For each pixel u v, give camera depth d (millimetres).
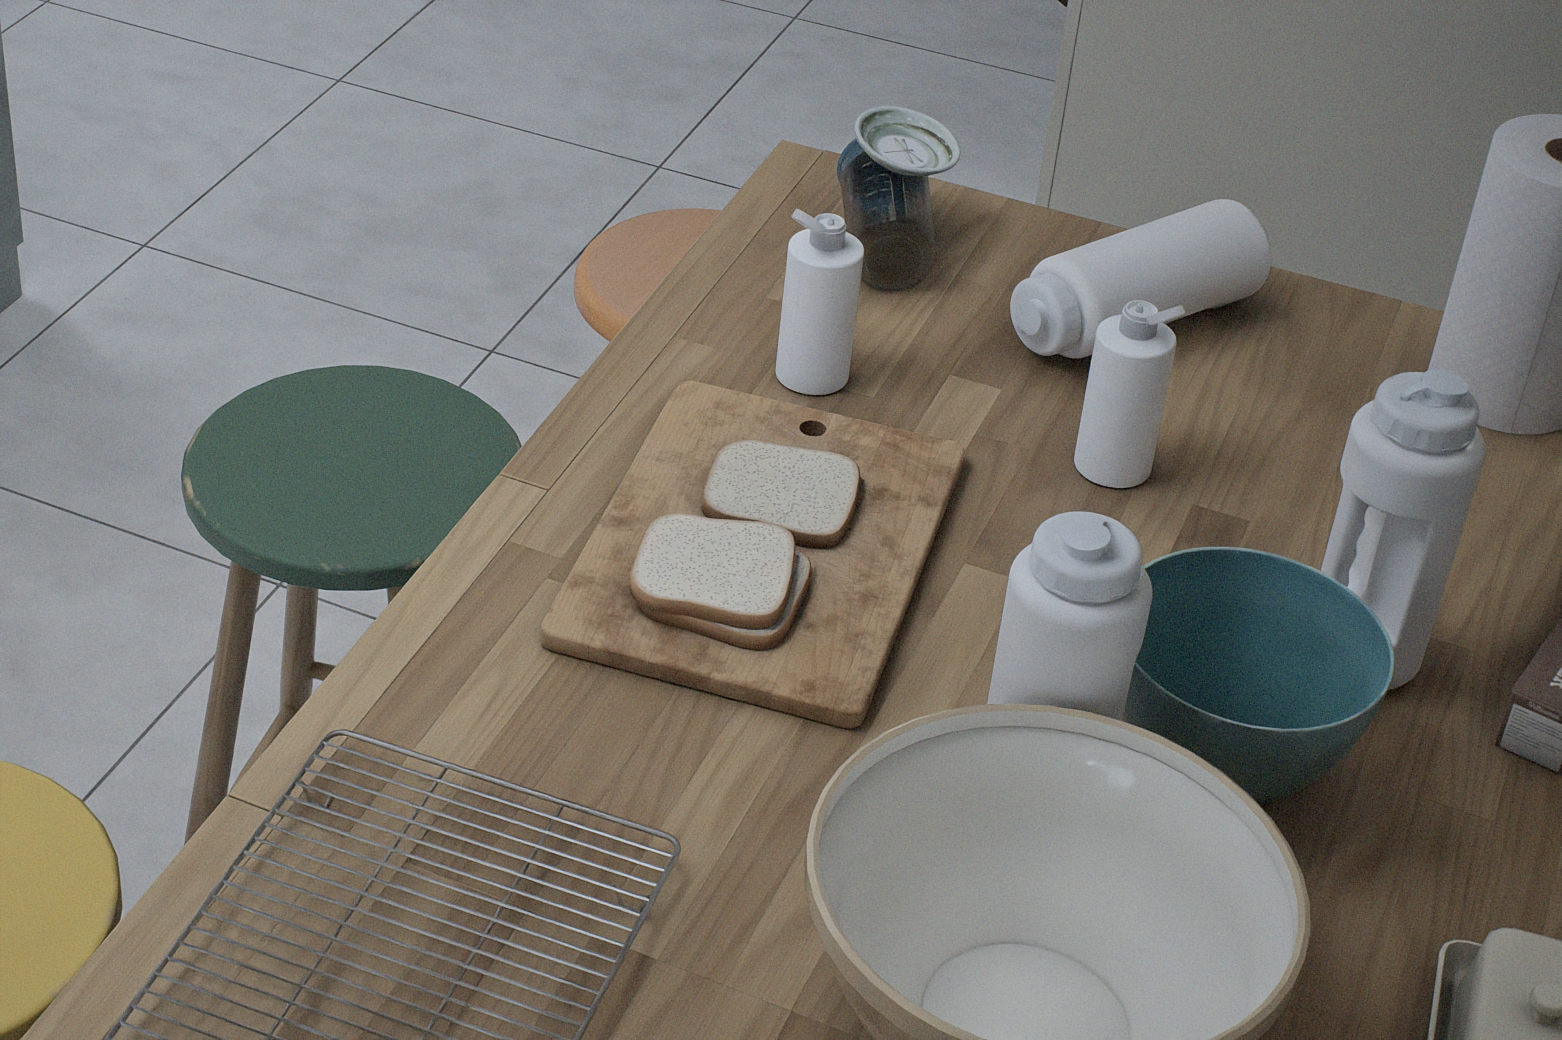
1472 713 1829
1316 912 1669
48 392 3642
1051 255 2309
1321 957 1637
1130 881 1615
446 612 1886
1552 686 1776
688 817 1723
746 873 1682
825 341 2088
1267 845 1534
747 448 2008
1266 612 1792
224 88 4370
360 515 2393
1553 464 2074
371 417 2519
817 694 1799
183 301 3839
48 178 4115
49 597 3281
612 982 1604
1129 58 3454
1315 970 1628
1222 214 2204
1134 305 1976
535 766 1758
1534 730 1775
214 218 4031
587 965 1614
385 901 1625
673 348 2172
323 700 1806
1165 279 2152
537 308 3851
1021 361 2171
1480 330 2077
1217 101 3429
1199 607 1798
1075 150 3562
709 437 2041
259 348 3745
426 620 1878
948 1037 1400
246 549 2355
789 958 1624
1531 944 1569
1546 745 1775
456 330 3798
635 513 1959
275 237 3991
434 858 1685
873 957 1571
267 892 1657
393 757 1761
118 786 3009
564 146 4244
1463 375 2106
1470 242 2072
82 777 3019
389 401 2541
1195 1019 1538
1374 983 1621
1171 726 1668
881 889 1601
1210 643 1806
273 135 4247
